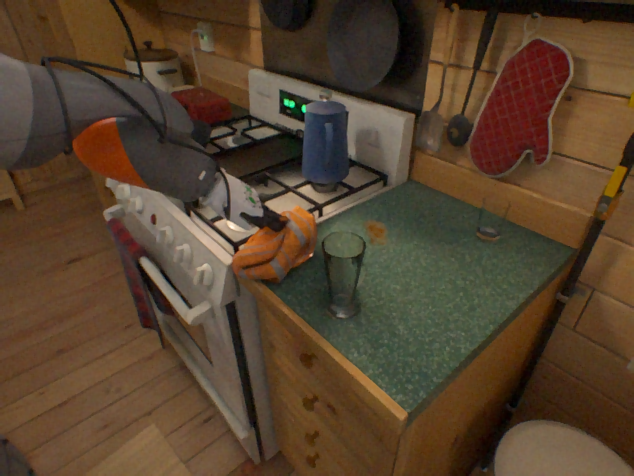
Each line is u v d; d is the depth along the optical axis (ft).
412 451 2.235
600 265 2.857
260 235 2.793
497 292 2.529
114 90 1.719
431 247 2.929
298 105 4.389
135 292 4.260
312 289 2.572
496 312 2.387
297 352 2.852
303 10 4.037
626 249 2.688
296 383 3.130
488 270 2.707
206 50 5.807
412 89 3.489
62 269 7.449
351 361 2.110
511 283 2.597
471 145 3.125
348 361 2.108
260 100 4.929
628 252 2.686
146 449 1.904
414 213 3.321
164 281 3.364
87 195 9.797
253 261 2.612
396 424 1.893
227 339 3.122
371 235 3.065
